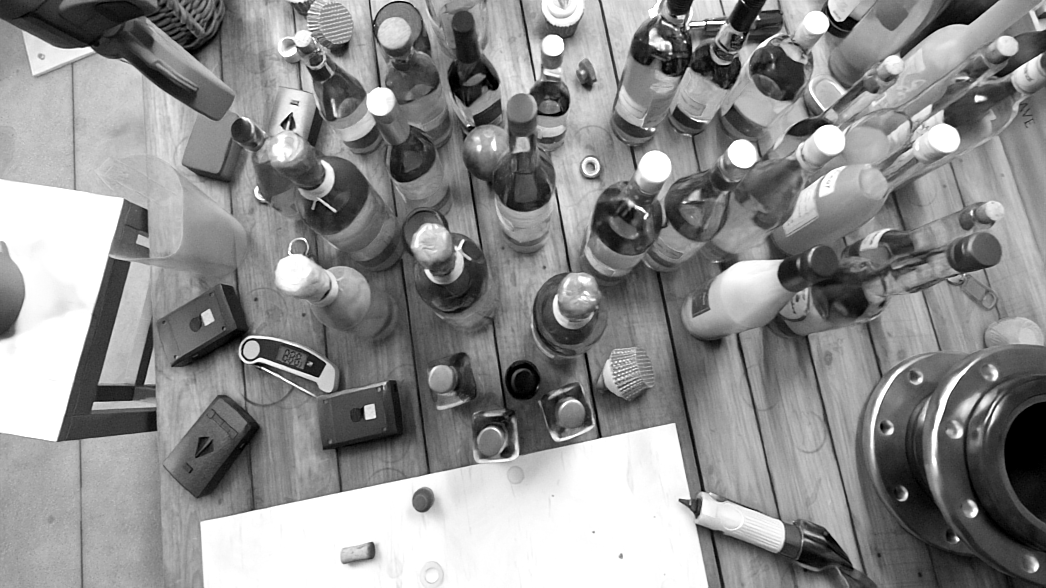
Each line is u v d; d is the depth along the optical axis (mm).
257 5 828
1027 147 747
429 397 727
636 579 682
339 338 741
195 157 753
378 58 812
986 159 781
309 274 480
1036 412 630
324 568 686
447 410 724
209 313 713
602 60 810
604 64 808
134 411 963
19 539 1516
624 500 698
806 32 590
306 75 808
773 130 790
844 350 735
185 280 756
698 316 671
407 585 682
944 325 741
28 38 1764
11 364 827
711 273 754
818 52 811
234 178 781
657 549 688
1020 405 558
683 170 780
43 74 1756
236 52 815
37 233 862
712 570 689
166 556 695
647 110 680
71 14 405
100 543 1513
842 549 659
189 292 753
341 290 556
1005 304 745
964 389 581
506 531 693
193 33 727
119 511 1527
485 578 683
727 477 708
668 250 651
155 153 788
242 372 734
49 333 835
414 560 687
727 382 729
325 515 697
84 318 838
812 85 775
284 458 715
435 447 716
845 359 733
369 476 710
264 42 817
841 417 720
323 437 692
